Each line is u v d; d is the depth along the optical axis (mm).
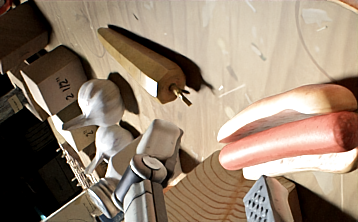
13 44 453
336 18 180
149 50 316
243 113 246
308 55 211
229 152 272
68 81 469
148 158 127
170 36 293
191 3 248
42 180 2516
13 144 2176
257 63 246
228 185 323
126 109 463
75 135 537
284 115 222
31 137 2183
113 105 419
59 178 2677
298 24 200
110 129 485
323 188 287
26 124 2642
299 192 314
